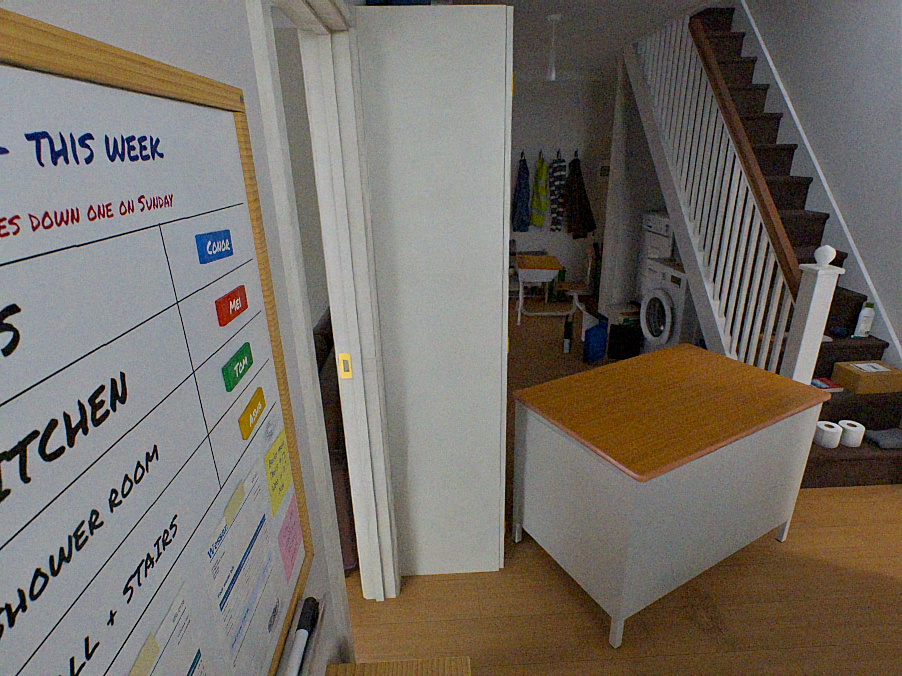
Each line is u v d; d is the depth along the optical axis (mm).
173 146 376
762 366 2485
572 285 5240
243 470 486
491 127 1506
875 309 2867
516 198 5570
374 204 1569
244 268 507
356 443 1745
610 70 5232
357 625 1893
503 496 1992
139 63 325
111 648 287
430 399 1821
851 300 2916
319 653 792
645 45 3706
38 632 236
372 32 1403
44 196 249
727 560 2154
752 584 2034
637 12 3067
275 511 570
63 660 251
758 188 2433
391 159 1524
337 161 1405
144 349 329
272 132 618
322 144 1399
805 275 2125
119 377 302
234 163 491
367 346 1619
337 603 896
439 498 1978
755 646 1781
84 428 271
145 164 338
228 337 462
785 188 3333
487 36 1420
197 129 415
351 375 1652
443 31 1411
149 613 324
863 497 2521
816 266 2090
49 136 253
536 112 5414
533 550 2231
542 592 2017
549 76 3213
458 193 1569
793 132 3465
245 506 485
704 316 2982
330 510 834
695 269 3066
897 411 2712
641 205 4553
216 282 441
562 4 2866
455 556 2086
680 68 3177
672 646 1787
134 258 322
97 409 281
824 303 2102
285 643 573
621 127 4275
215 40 485
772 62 3694
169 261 364
